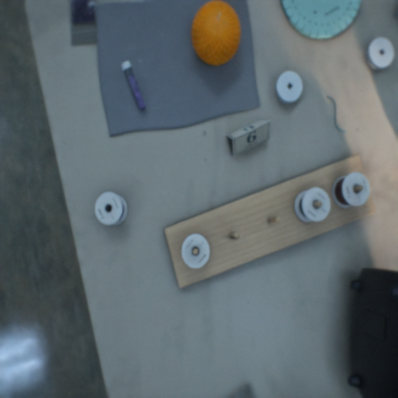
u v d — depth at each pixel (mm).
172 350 621
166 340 621
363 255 632
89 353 1343
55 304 1351
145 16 647
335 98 646
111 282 626
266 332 624
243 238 612
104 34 645
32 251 1360
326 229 614
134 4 648
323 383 620
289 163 639
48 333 1345
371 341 536
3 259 1358
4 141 1380
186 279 607
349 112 645
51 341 1344
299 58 649
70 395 1335
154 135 639
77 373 1339
